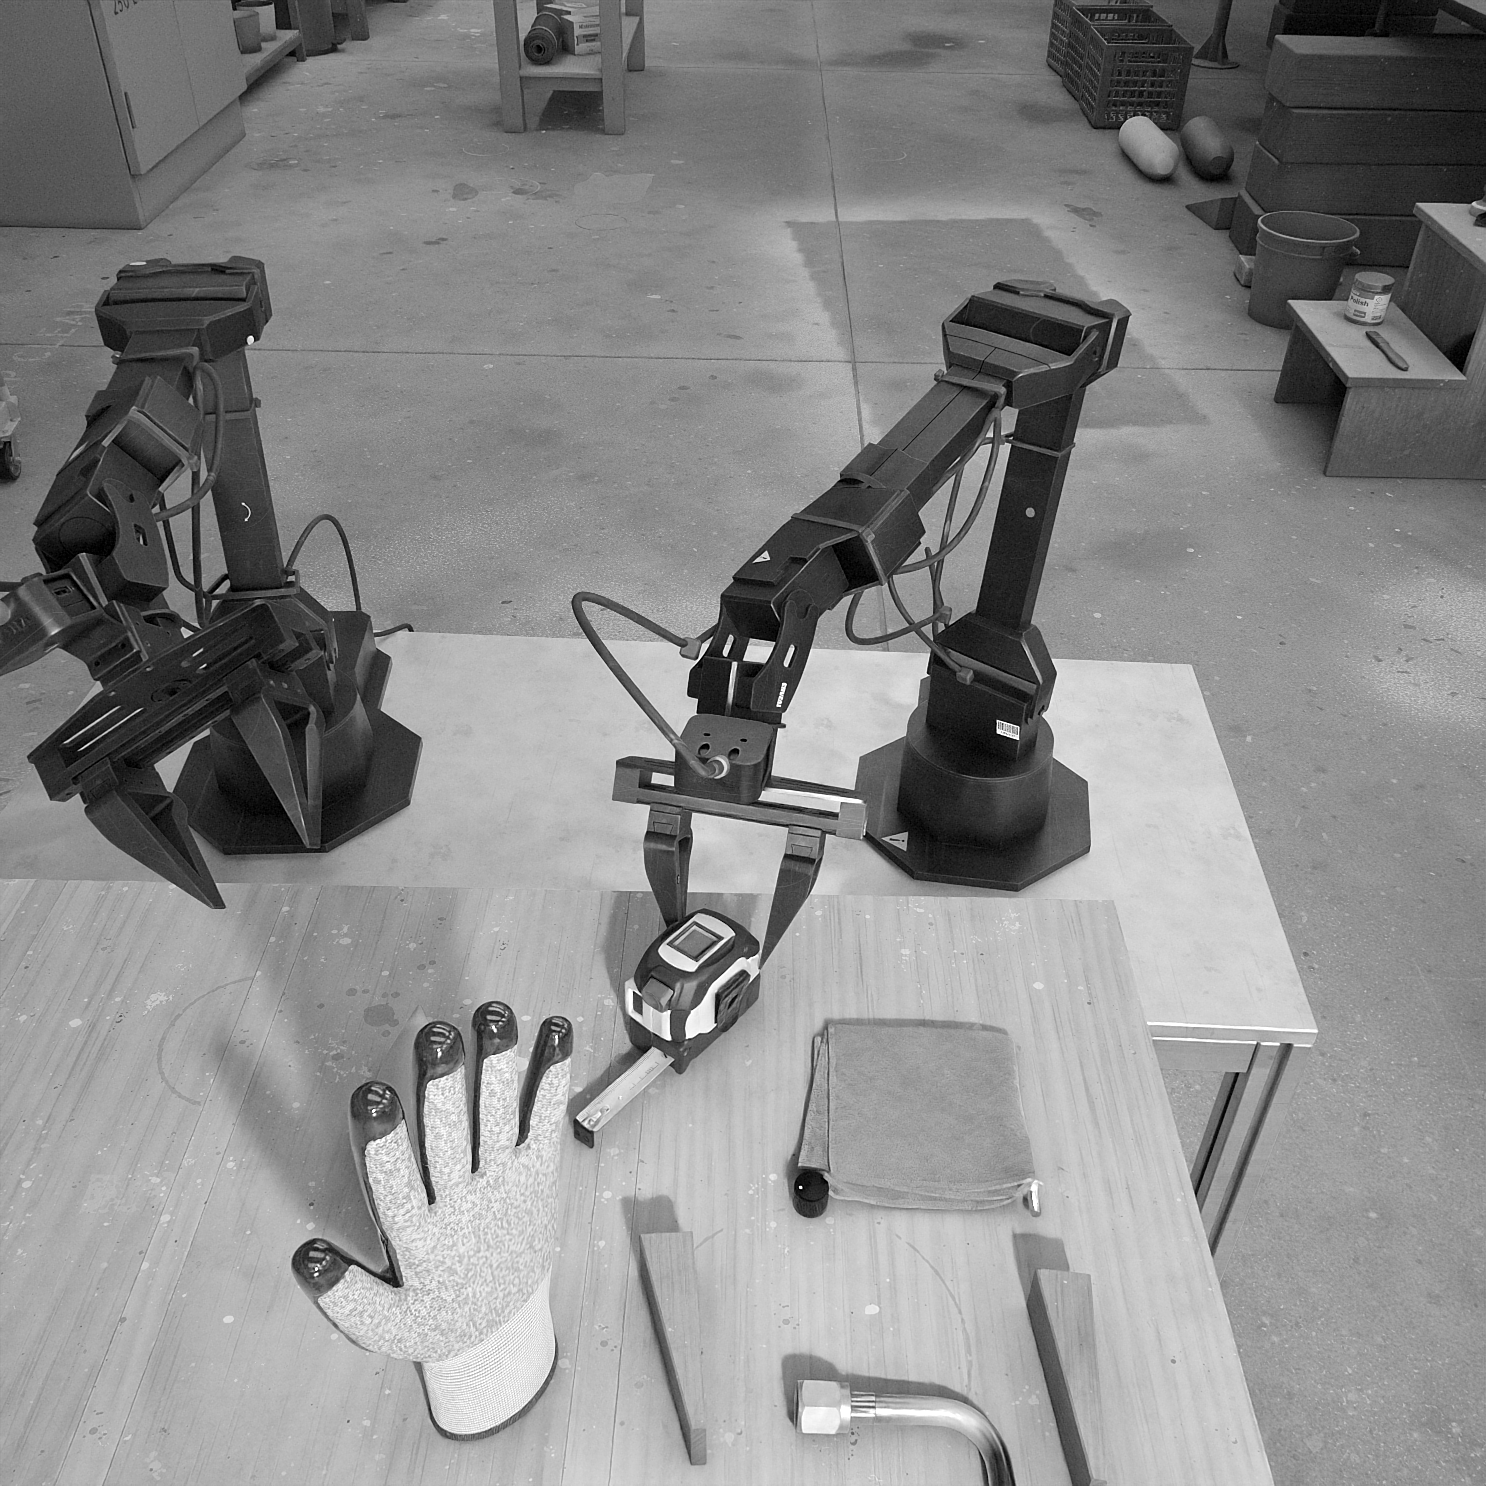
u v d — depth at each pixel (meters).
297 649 0.716
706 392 3.528
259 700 0.679
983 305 0.965
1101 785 1.263
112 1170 0.769
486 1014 0.553
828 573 0.833
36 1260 0.725
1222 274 4.283
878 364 3.688
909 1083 0.815
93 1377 0.677
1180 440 3.358
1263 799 2.297
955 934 0.923
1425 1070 1.858
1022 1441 0.660
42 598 0.619
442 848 1.181
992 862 1.166
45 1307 0.705
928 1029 0.845
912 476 0.869
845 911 0.938
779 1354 0.692
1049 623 2.707
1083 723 1.337
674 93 5.932
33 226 4.423
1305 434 3.397
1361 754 2.397
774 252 4.368
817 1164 0.768
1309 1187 1.711
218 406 0.886
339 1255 0.547
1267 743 2.417
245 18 5.715
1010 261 4.341
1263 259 3.879
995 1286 0.723
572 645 1.426
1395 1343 1.553
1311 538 2.990
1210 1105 1.806
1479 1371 1.530
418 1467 0.646
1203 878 1.169
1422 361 3.125
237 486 1.091
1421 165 4.194
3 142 4.271
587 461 3.215
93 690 1.350
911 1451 0.656
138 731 0.703
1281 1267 1.625
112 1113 0.798
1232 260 4.386
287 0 6.113
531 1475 0.644
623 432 3.338
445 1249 0.575
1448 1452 1.459
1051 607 2.753
